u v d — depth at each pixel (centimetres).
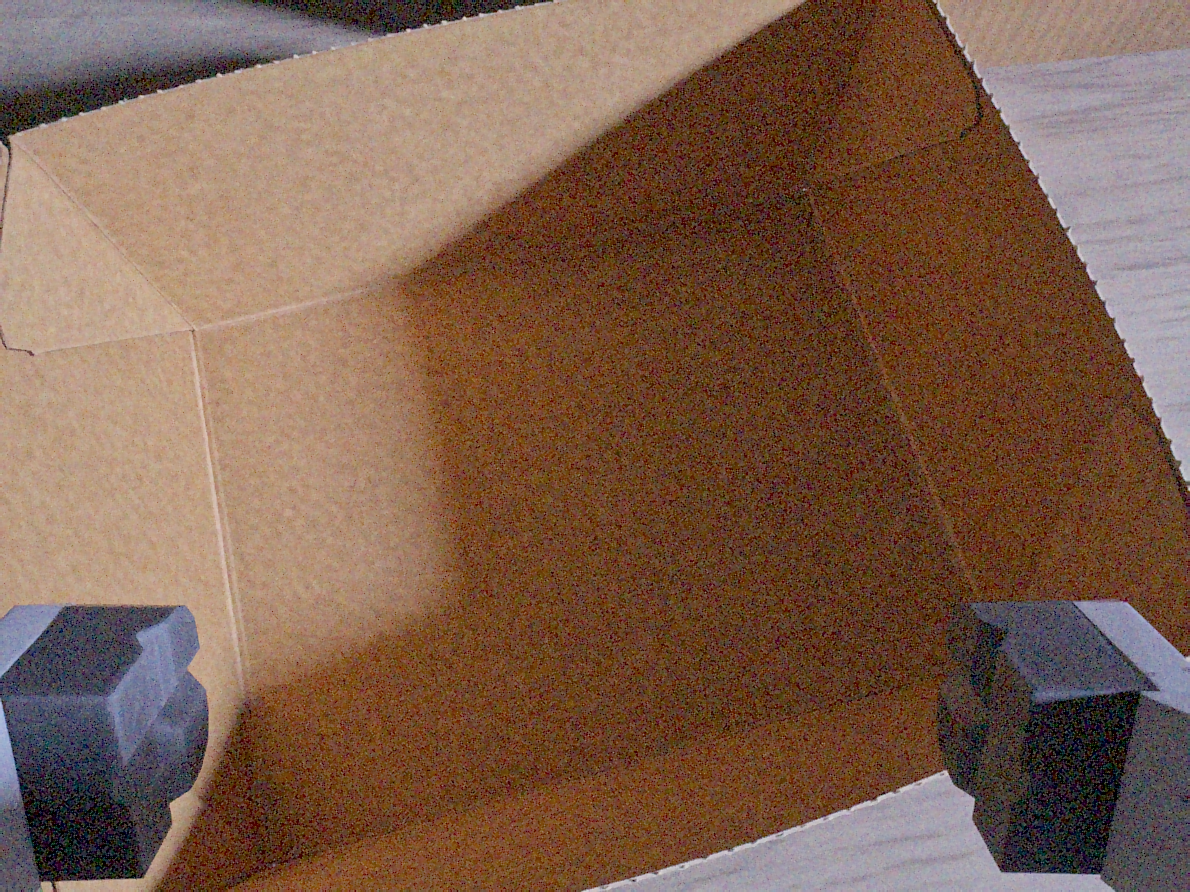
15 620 8.8
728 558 22.4
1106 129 26.7
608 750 20.9
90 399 19.6
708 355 24.1
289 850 20.2
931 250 21.5
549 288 24.8
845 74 22.8
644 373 24.0
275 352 24.1
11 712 7.8
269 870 19.5
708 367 24.0
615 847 15.8
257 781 20.6
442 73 20.5
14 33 27.6
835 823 20.5
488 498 22.8
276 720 21.1
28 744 7.9
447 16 27.9
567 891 14.3
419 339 24.3
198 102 19.4
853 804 14.7
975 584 22.1
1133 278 25.1
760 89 22.7
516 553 22.4
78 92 26.9
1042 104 27.0
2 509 16.5
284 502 22.8
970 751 9.3
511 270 24.9
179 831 17.4
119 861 8.4
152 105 19.2
